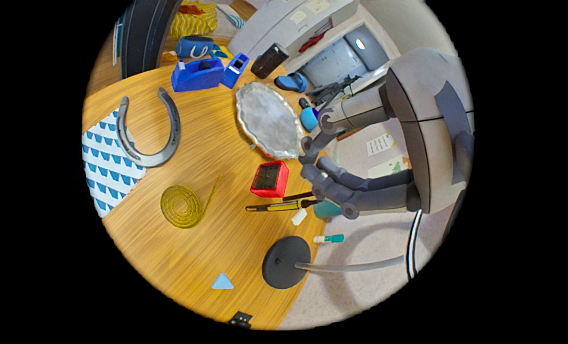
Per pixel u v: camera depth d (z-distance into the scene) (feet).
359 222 0.897
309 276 0.624
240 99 0.982
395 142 1.350
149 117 0.451
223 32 4.590
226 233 0.504
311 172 0.362
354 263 0.522
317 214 1.035
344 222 1.032
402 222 0.516
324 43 5.423
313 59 14.253
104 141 0.176
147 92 0.464
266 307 0.244
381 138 1.699
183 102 0.660
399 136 1.355
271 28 4.465
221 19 4.451
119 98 0.286
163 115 0.528
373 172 1.316
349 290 0.291
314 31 4.330
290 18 3.987
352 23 4.188
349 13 3.517
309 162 0.411
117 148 0.245
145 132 0.412
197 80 0.699
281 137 1.148
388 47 3.868
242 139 0.902
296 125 1.433
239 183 0.727
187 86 0.674
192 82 0.679
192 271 0.240
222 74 0.845
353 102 0.234
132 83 0.371
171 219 0.329
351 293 0.252
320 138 0.337
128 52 0.615
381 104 0.179
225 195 0.626
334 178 0.366
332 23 4.079
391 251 0.379
